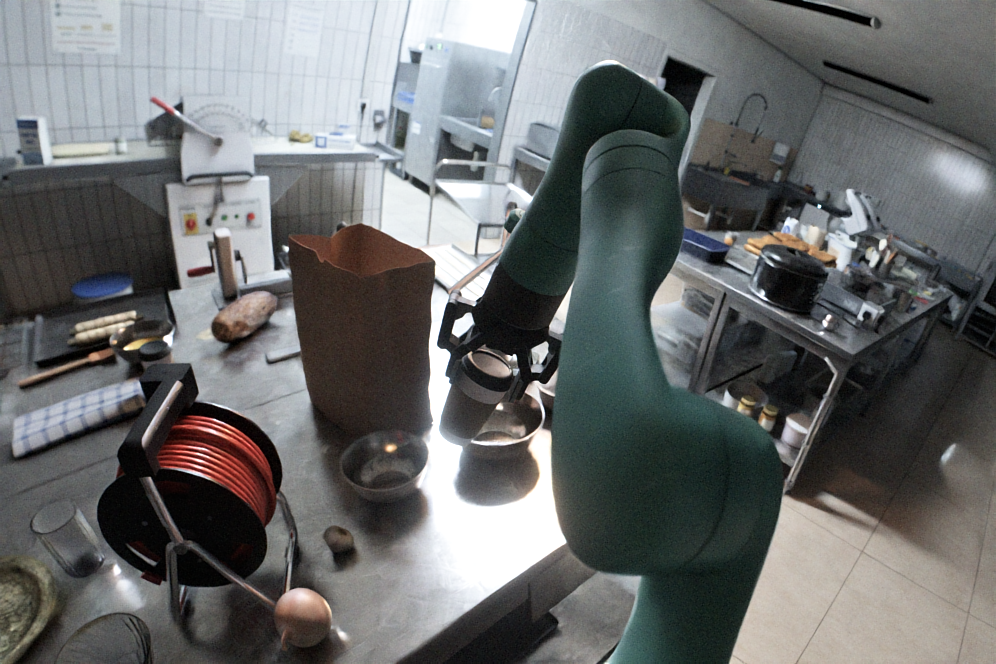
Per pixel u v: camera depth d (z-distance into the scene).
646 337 0.207
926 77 4.154
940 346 6.307
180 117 0.830
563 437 0.199
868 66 4.679
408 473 0.688
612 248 0.235
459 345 0.402
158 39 0.751
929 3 2.342
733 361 3.070
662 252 0.254
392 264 0.670
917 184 7.131
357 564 0.522
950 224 7.189
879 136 7.039
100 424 0.332
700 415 0.206
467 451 0.761
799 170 7.646
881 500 2.842
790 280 2.166
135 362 0.429
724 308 2.280
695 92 5.198
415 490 0.677
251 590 0.348
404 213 3.268
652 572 0.198
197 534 0.289
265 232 1.451
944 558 2.620
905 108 6.396
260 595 0.360
